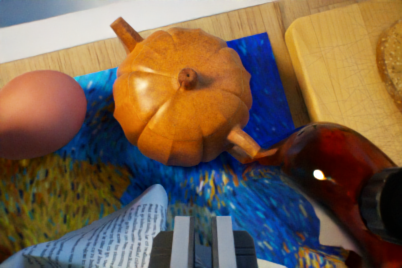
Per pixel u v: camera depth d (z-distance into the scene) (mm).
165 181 401
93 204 394
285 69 425
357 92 406
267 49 424
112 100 405
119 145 401
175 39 348
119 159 400
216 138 351
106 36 423
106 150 400
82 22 423
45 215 389
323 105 402
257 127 415
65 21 421
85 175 396
